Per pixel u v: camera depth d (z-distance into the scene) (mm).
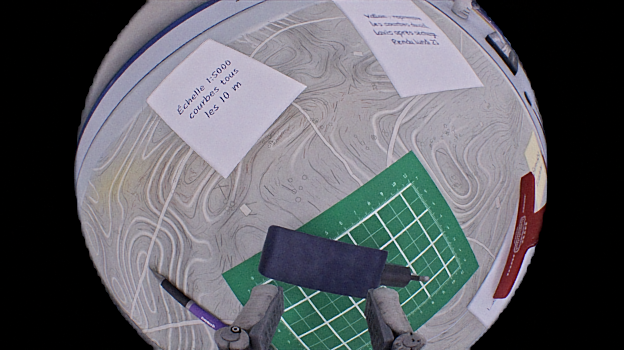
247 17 228
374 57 209
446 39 231
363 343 134
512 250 146
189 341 129
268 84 196
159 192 166
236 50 210
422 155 180
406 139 184
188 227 159
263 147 179
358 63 206
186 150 177
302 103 191
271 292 84
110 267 139
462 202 169
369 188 169
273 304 77
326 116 187
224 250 156
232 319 140
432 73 207
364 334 137
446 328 135
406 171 173
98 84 184
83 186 162
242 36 217
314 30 219
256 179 172
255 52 208
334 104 191
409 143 183
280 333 137
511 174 178
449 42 230
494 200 169
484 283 145
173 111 188
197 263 152
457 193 171
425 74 206
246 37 216
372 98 194
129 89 200
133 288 138
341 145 180
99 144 179
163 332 127
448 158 180
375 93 196
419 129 187
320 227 160
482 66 223
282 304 89
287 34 217
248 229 161
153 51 218
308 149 179
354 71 202
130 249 149
